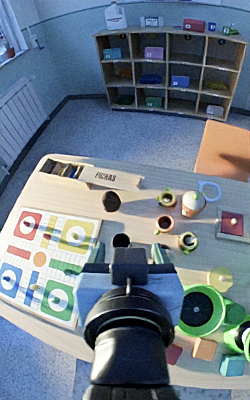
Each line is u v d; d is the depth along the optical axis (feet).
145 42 4.633
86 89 7.028
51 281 1.603
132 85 5.382
